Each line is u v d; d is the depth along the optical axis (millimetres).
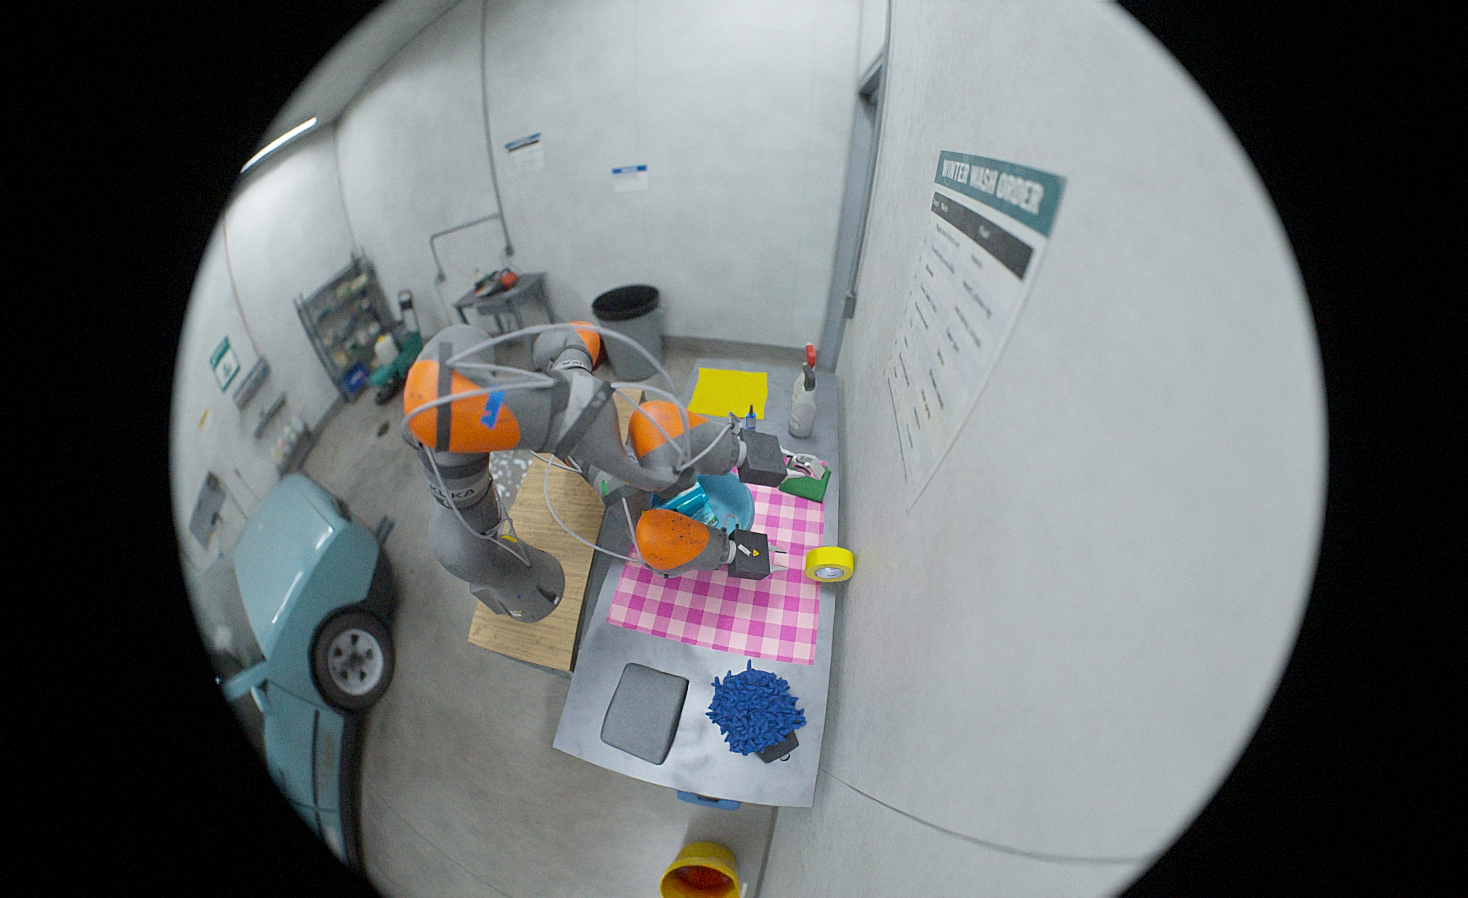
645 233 2456
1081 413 205
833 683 817
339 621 845
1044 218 224
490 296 2309
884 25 616
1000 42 156
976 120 303
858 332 1285
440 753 939
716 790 575
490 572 640
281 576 571
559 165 2000
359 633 990
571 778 1068
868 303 1133
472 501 530
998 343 340
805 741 663
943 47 306
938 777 251
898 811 286
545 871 634
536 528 1041
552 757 1123
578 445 502
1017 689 206
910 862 191
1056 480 231
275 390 1513
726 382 1518
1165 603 92
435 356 342
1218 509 66
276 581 530
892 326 819
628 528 797
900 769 337
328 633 739
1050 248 227
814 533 1054
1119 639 121
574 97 1555
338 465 2145
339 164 1205
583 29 1078
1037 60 120
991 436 351
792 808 784
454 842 547
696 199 2214
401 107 1085
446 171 1868
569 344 1004
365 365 3152
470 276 2816
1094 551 171
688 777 594
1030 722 171
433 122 1403
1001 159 274
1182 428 100
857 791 428
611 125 1769
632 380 2926
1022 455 287
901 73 584
